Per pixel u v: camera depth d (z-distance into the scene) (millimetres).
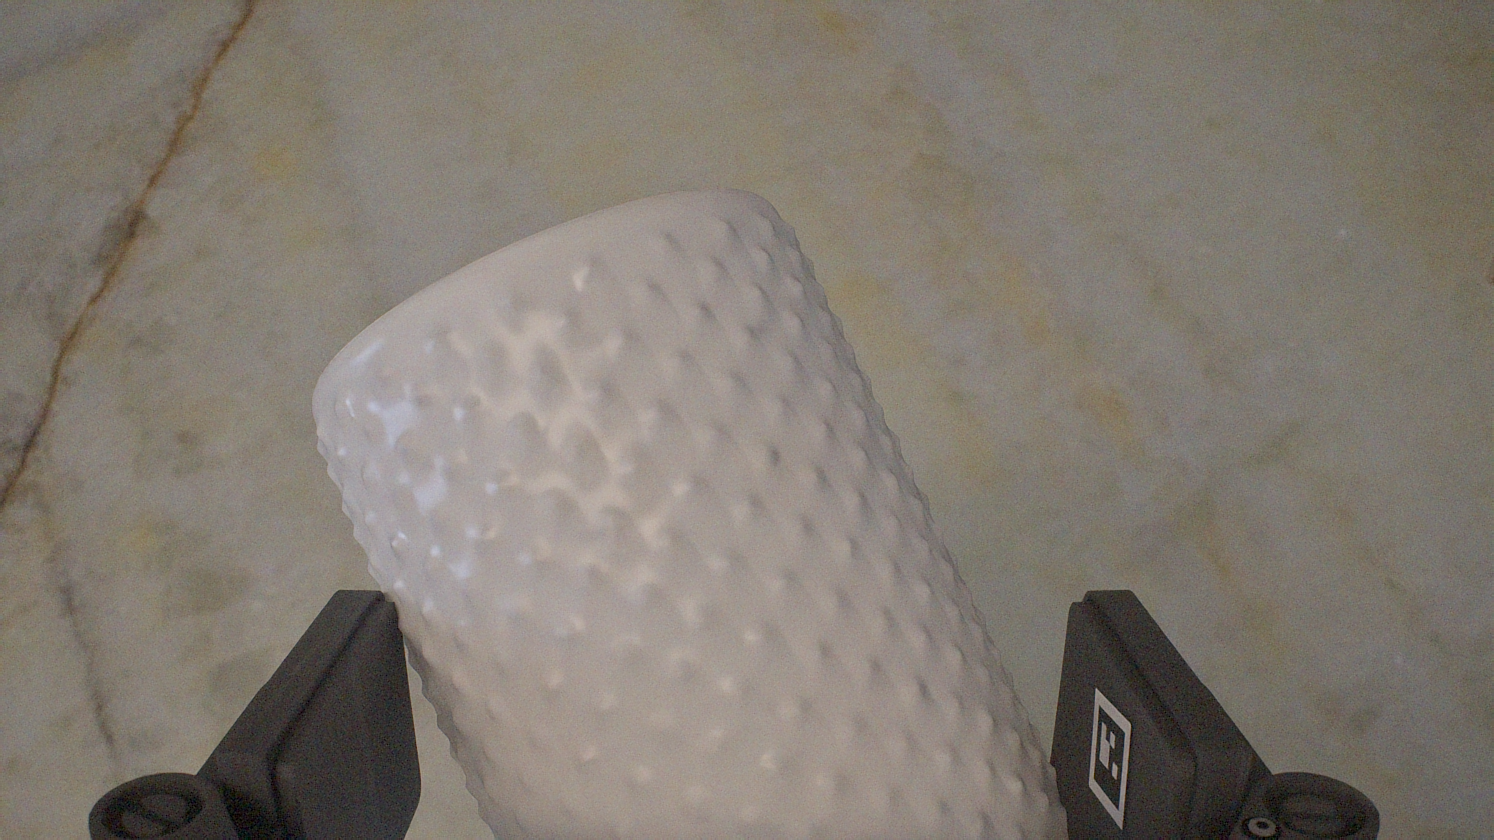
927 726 122
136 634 361
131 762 343
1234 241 417
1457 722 337
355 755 117
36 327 415
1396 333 399
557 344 118
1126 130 440
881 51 459
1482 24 467
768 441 123
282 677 112
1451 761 332
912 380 395
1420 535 365
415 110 453
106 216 436
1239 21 466
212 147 449
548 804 121
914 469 381
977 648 135
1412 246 415
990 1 471
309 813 103
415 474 122
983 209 425
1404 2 472
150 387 402
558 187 434
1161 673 114
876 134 441
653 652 116
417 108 453
